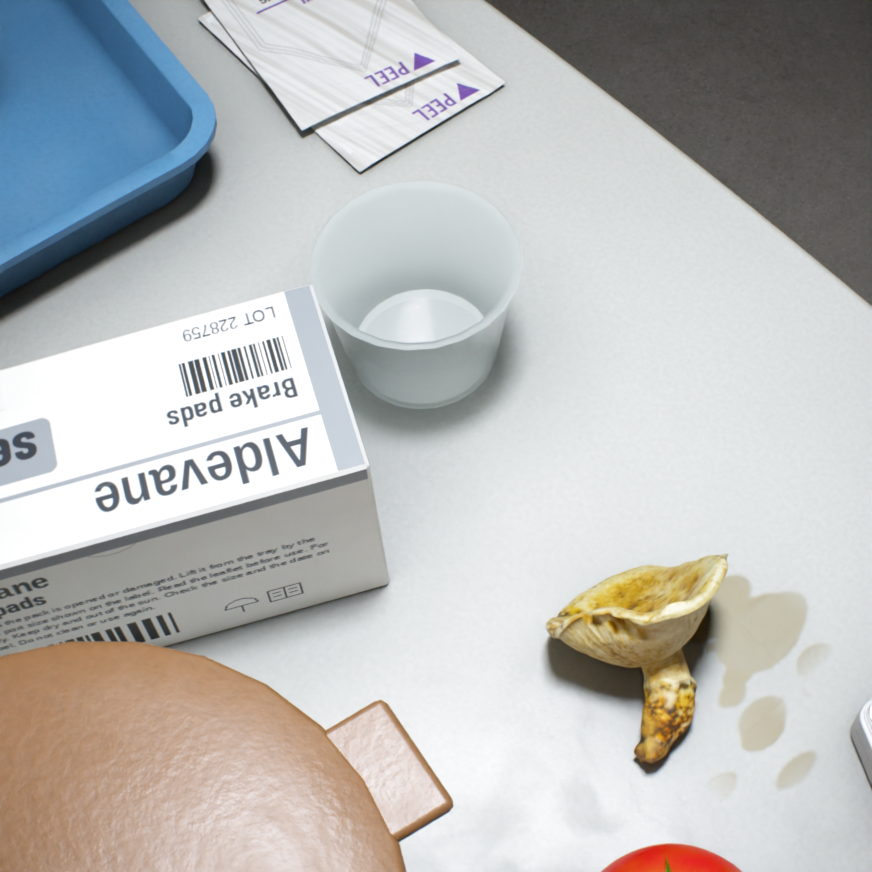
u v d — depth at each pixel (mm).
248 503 453
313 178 617
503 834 477
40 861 291
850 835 469
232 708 308
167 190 599
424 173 615
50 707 308
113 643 319
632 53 1869
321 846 291
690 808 478
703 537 526
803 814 474
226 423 465
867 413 548
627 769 486
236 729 305
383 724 307
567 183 609
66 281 598
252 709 308
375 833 295
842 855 466
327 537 484
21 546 447
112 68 647
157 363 478
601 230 596
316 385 470
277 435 462
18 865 291
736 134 1794
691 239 592
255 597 504
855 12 1895
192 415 467
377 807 298
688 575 487
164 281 595
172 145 622
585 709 497
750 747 486
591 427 551
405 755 304
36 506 454
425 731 496
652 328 571
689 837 473
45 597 465
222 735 303
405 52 642
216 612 505
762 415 550
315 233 602
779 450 542
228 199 614
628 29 1891
